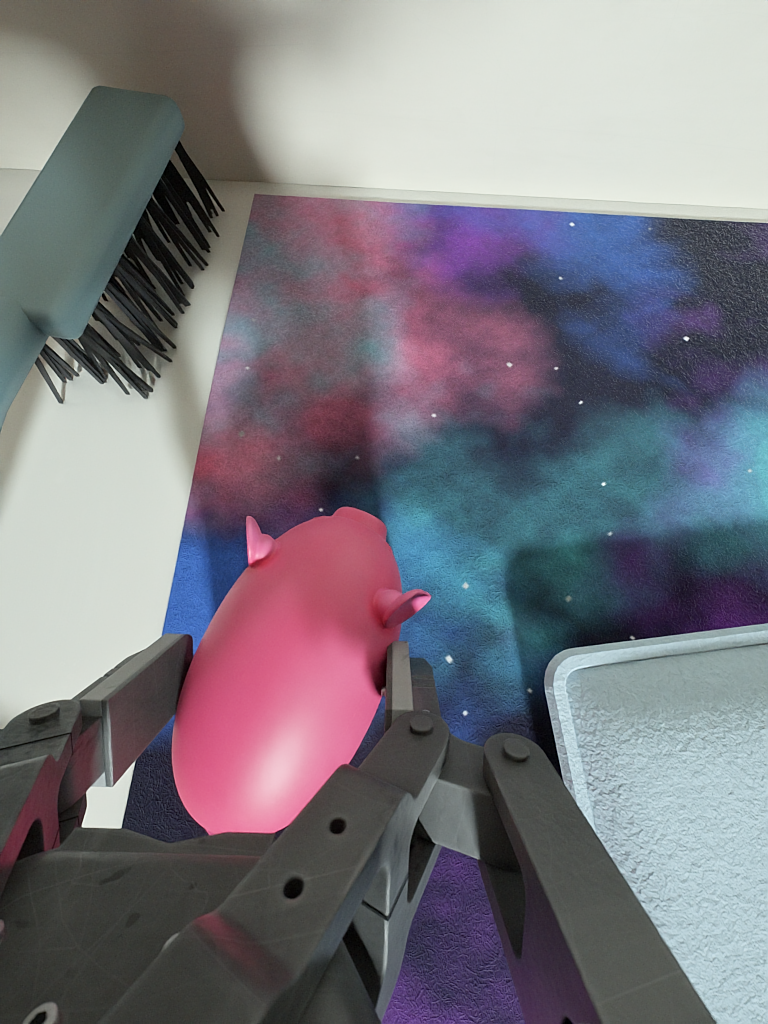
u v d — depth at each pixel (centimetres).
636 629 16.3
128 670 10.1
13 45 18.3
